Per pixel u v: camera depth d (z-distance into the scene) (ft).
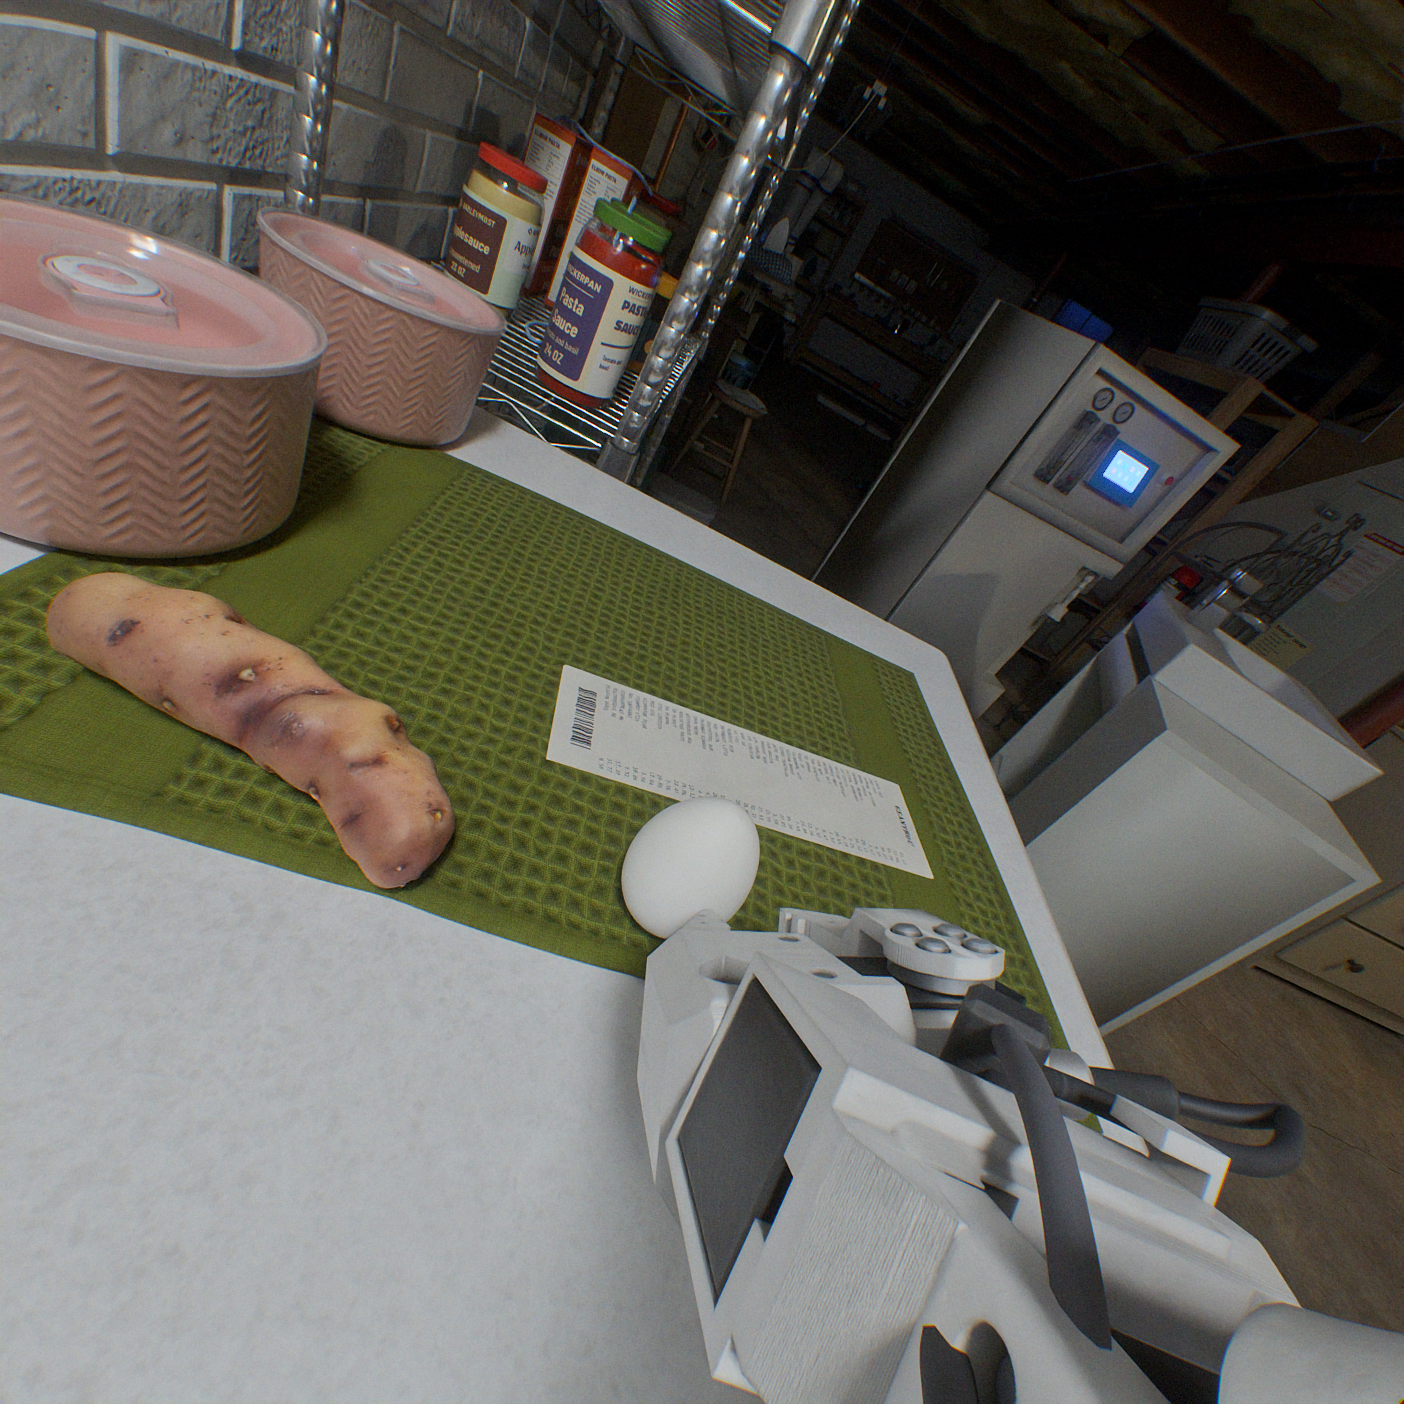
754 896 0.902
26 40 1.150
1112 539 6.651
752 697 1.276
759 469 13.398
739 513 10.851
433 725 0.860
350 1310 0.455
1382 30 6.030
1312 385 16.147
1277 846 3.769
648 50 3.580
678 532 1.718
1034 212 19.275
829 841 1.060
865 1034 0.264
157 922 0.568
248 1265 0.448
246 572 0.902
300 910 0.628
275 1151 0.496
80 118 1.316
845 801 1.162
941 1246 0.174
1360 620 7.783
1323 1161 5.637
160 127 1.488
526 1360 0.477
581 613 1.214
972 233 26.007
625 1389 0.490
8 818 0.573
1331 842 3.692
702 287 1.789
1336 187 10.066
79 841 0.585
